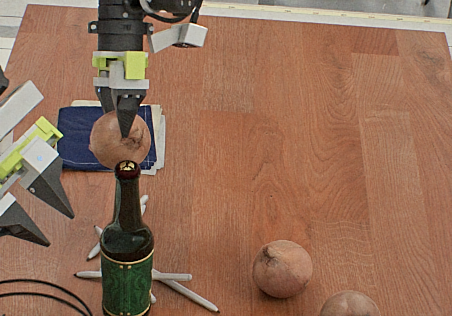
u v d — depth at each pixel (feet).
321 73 6.270
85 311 4.722
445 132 5.895
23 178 4.190
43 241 4.062
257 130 5.810
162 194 5.359
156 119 5.776
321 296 4.875
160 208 5.277
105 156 4.639
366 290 4.920
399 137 5.835
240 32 6.565
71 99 5.933
